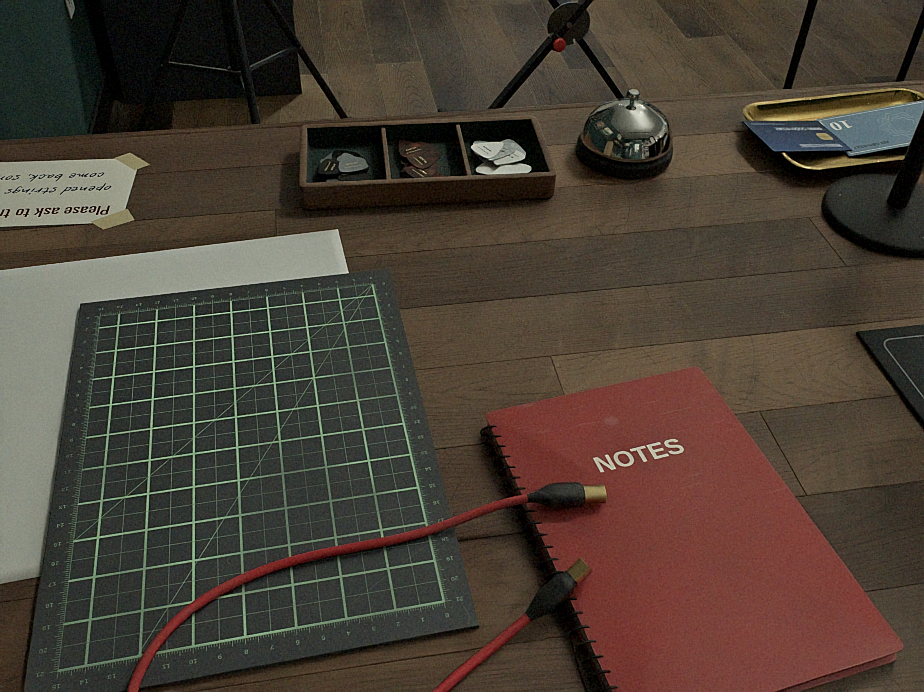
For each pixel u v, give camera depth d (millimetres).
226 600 468
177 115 2746
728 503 510
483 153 778
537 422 552
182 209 731
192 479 525
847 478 540
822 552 487
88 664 441
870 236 708
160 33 2661
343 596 471
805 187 774
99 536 495
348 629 457
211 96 2818
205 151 797
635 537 492
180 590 471
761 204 754
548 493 498
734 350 621
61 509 508
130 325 622
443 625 460
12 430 554
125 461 534
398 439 551
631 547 487
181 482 523
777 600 465
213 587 473
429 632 457
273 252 691
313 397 575
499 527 509
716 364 611
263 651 447
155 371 589
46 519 507
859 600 466
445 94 2881
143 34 2655
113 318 627
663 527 497
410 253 694
